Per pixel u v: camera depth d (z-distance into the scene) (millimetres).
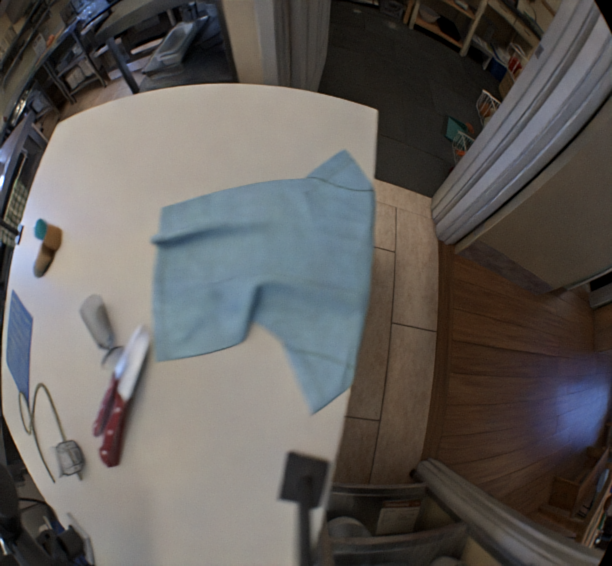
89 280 326
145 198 351
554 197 466
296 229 331
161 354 302
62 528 528
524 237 750
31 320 307
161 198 350
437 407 1028
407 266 1163
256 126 371
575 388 938
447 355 1076
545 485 805
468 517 499
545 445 893
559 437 878
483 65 1579
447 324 1105
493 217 817
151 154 369
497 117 581
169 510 259
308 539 150
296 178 350
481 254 1050
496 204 758
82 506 238
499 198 706
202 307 310
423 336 1098
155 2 416
